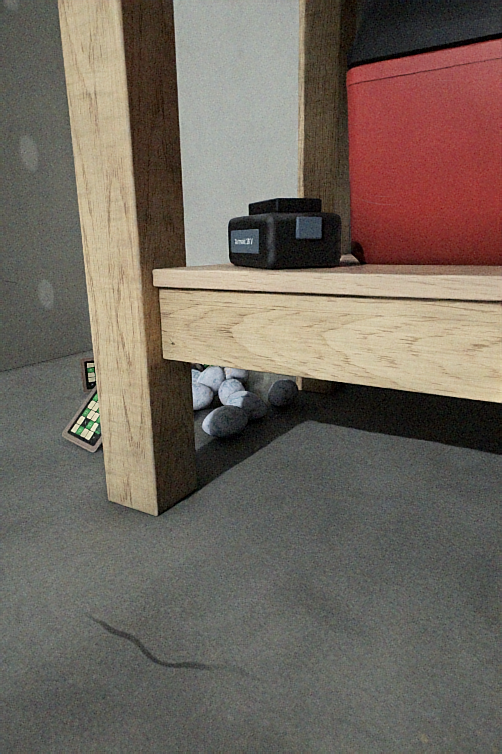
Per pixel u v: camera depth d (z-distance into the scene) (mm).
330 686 312
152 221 449
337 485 566
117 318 468
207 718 292
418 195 439
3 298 1083
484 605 379
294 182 981
